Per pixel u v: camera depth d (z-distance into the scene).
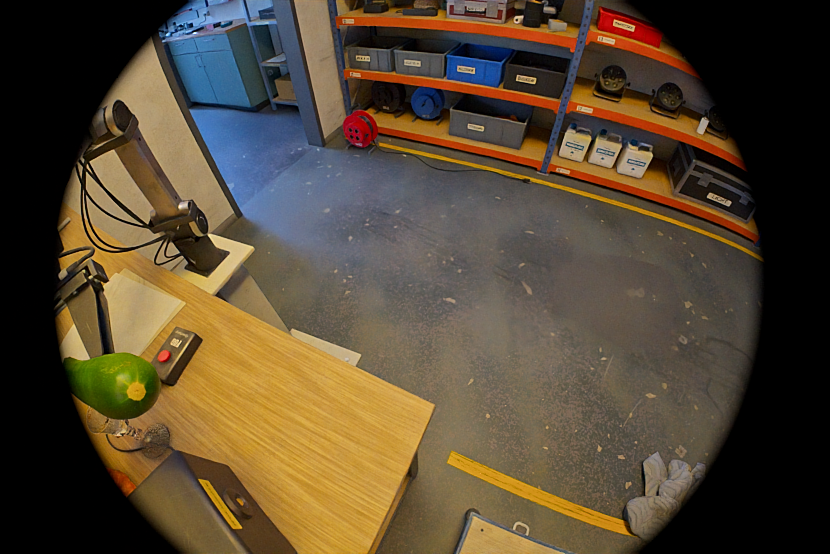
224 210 2.011
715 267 1.735
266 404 0.486
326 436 0.455
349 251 1.901
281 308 1.656
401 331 1.549
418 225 2.026
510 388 1.355
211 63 2.930
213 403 0.487
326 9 2.114
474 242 1.915
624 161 2.096
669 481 1.005
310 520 0.385
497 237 1.936
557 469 1.142
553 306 1.610
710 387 1.282
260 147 2.766
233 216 2.088
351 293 1.704
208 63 2.945
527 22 1.717
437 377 1.399
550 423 1.254
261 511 0.371
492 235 1.948
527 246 1.881
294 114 3.182
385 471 0.424
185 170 1.661
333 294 1.703
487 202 2.150
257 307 0.909
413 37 2.523
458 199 2.180
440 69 2.141
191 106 3.628
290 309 1.651
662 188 2.076
